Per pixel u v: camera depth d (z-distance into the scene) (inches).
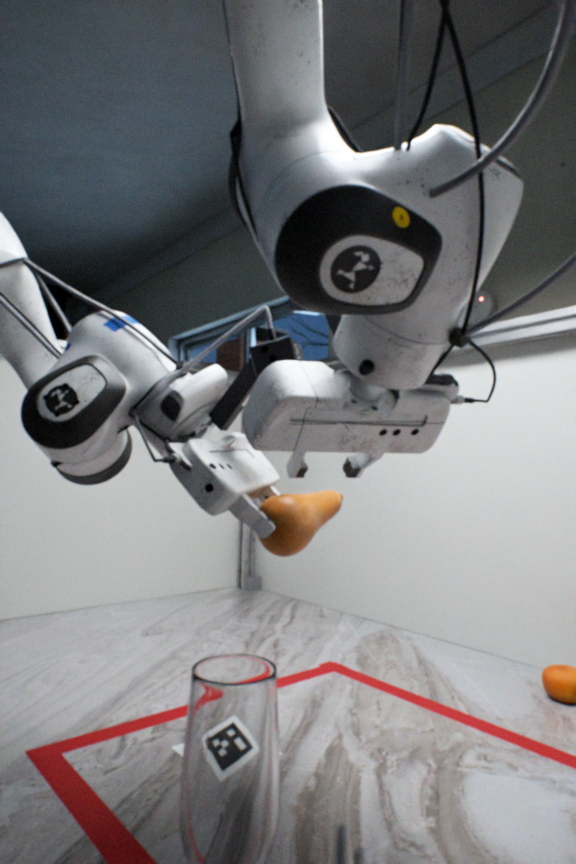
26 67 72.35
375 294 13.88
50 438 21.59
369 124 81.92
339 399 17.81
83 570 51.57
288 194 13.13
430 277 14.68
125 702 30.71
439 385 20.07
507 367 41.39
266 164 14.58
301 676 35.29
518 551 39.72
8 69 72.79
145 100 78.23
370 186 12.76
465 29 64.59
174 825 20.10
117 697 31.37
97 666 36.26
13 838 19.19
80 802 21.35
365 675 35.76
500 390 41.68
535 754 25.96
